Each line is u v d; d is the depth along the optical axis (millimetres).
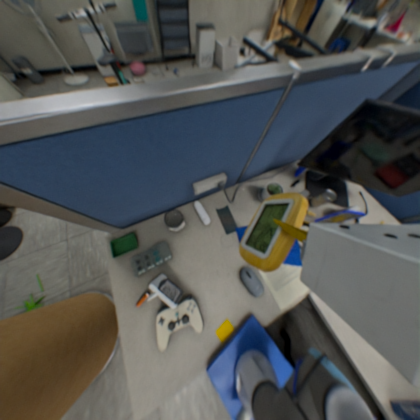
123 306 461
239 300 493
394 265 69
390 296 70
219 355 411
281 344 1009
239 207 653
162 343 405
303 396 269
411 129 401
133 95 220
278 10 2638
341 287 92
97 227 513
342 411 226
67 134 222
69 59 2133
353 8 2451
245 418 328
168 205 627
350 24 2779
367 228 109
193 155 402
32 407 458
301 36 1392
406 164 485
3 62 1956
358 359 448
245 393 347
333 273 98
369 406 907
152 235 568
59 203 336
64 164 260
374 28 2155
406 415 378
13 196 268
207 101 275
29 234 1198
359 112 408
